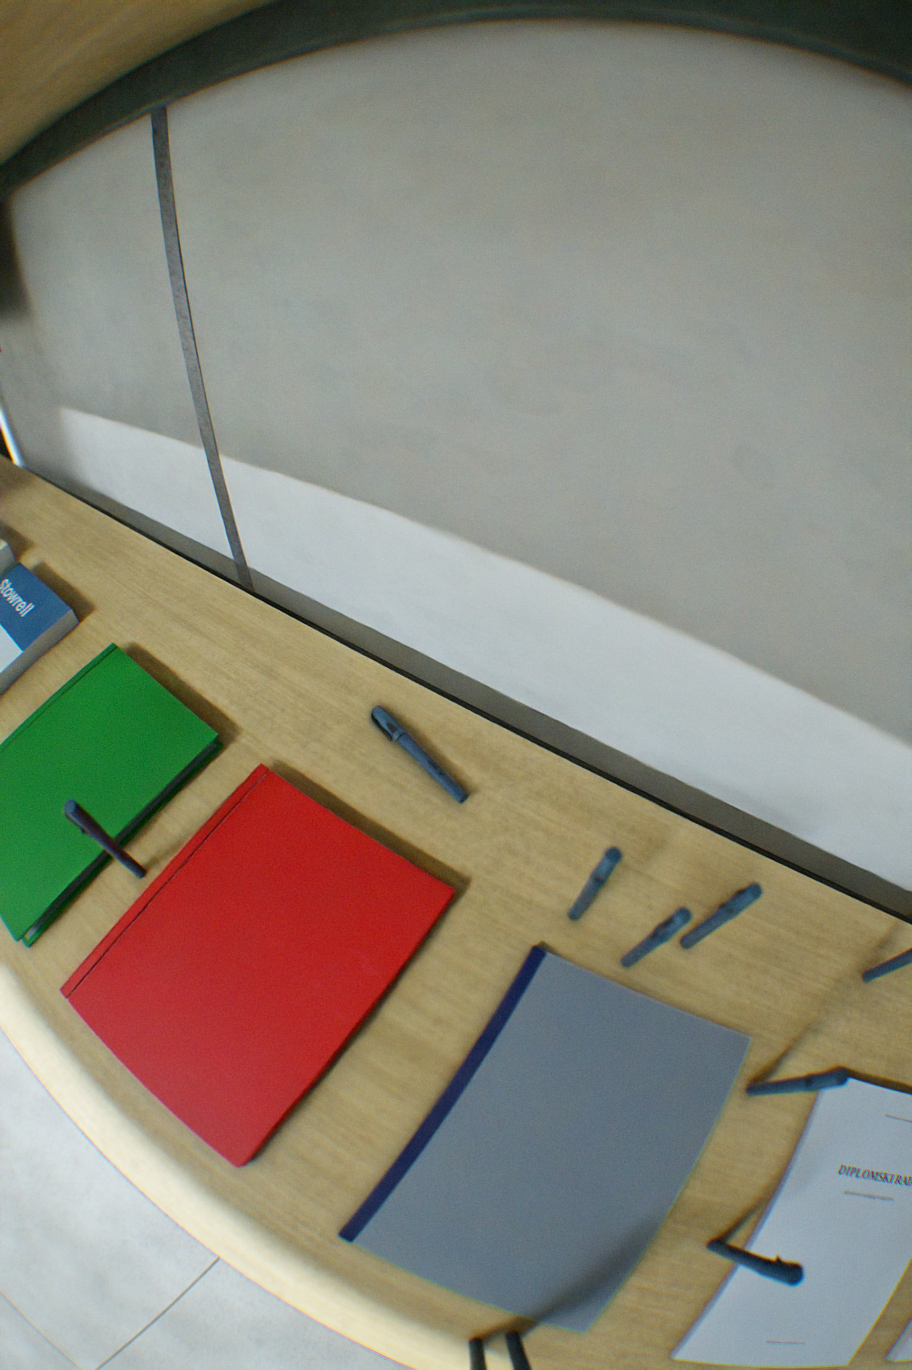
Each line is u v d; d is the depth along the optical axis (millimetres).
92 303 617
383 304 422
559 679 614
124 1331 211
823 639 401
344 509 626
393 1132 331
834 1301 161
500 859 491
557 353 379
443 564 598
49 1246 273
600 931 446
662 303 311
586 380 382
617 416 388
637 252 295
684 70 186
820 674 421
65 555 774
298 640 658
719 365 319
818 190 202
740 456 353
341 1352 257
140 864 467
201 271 487
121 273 546
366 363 474
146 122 359
